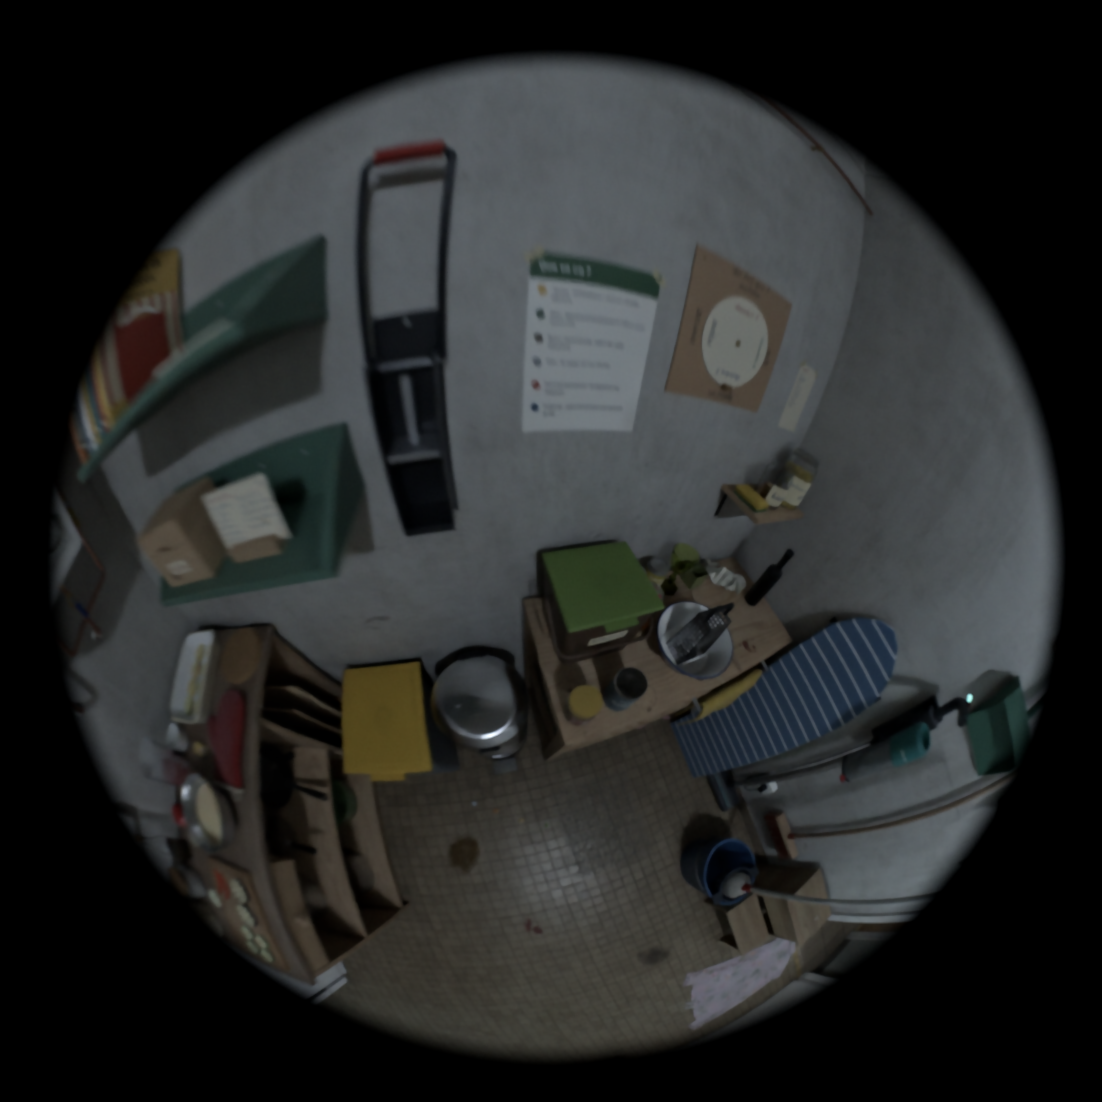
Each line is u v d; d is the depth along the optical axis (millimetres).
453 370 350
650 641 735
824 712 561
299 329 207
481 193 154
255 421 260
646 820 930
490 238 214
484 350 341
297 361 239
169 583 187
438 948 344
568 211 198
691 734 1122
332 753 733
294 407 284
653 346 391
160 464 163
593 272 280
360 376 303
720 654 667
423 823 830
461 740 677
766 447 636
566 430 481
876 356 301
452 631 848
